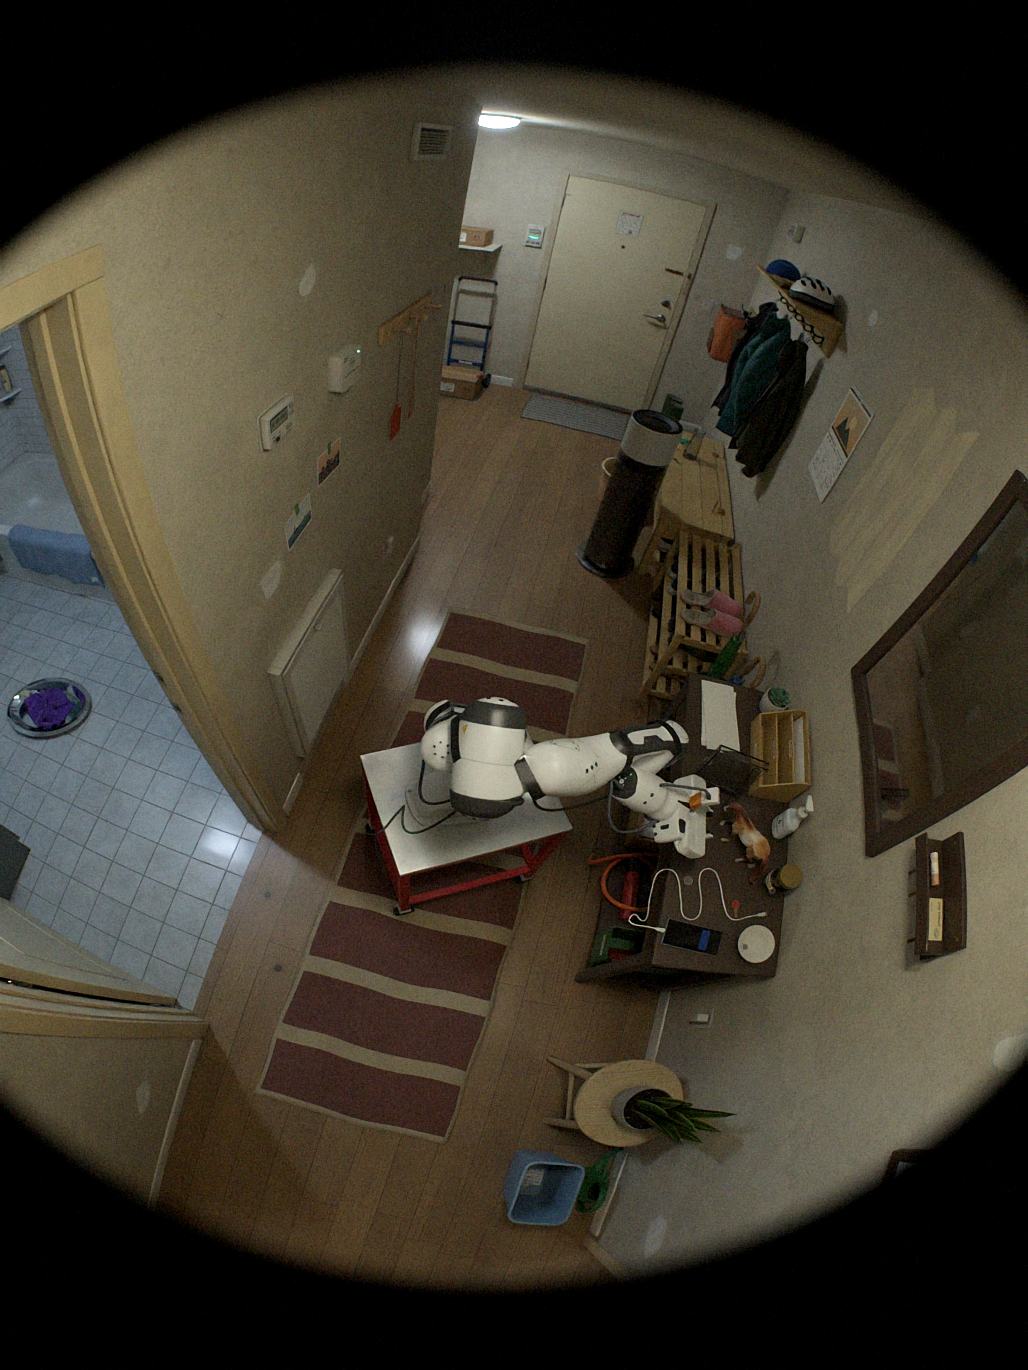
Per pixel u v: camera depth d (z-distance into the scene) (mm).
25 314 403
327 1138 1438
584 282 3438
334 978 1818
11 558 2510
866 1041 804
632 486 2642
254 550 1323
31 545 2327
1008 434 820
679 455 3196
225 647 1330
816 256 1975
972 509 971
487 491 3451
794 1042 1031
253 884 1982
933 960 750
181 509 963
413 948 1928
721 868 1418
